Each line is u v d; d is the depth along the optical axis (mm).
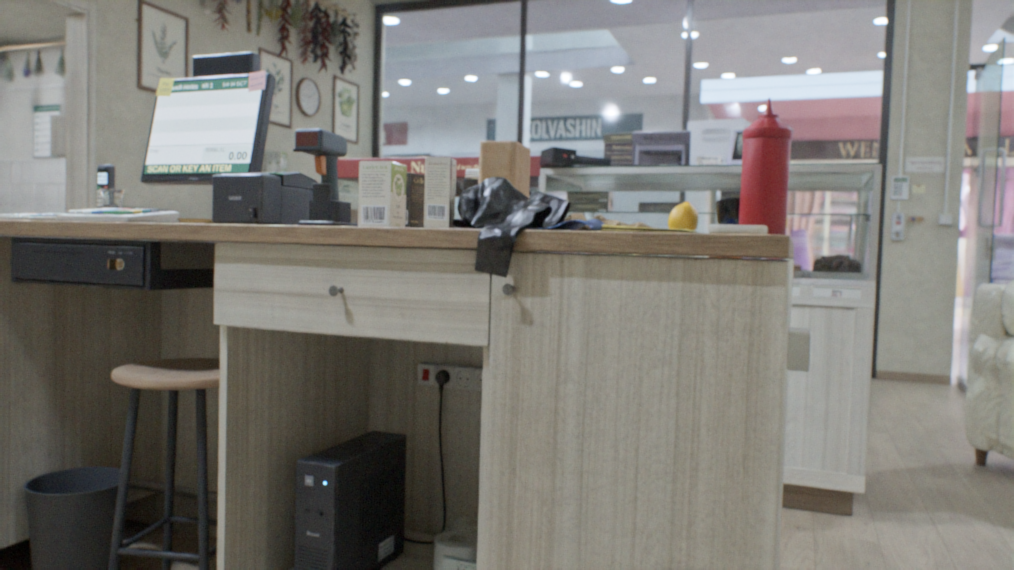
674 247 1173
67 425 2051
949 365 5632
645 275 1216
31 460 1959
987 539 2471
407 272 1371
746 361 1164
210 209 5406
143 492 2302
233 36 5542
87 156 4458
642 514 1230
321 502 1590
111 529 1901
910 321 5716
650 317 1215
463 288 1332
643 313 1219
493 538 1327
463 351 1969
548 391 1281
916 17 5638
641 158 2966
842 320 2603
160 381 1574
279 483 1729
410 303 1371
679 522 1209
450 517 1997
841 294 2595
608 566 1253
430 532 2020
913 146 5672
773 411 1152
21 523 1941
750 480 1167
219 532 1572
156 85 4900
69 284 1659
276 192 1643
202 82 1999
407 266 1371
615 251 1207
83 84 4427
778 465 1152
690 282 1191
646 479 1226
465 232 1300
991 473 3260
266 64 5880
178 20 5046
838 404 2616
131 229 1573
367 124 7277
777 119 1295
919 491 2971
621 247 1203
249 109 1926
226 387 1554
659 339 1211
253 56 1993
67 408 2049
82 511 1839
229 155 1922
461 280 1333
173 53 5019
